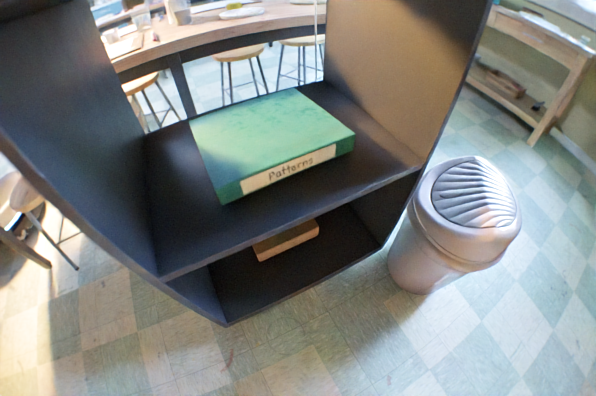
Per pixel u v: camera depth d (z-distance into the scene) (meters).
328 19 0.590
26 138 0.133
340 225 0.894
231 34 0.642
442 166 0.669
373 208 0.799
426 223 0.588
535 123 1.382
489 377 0.633
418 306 0.830
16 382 0.498
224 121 0.529
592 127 1.248
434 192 0.636
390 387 0.658
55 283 0.816
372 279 0.905
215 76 2.043
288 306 0.842
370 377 0.683
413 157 0.525
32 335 0.643
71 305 0.766
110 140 0.336
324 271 0.784
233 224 0.415
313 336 0.776
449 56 0.348
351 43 0.559
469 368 0.667
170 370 0.673
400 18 0.396
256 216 0.426
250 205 0.440
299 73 1.777
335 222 0.903
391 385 0.662
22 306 0.711
